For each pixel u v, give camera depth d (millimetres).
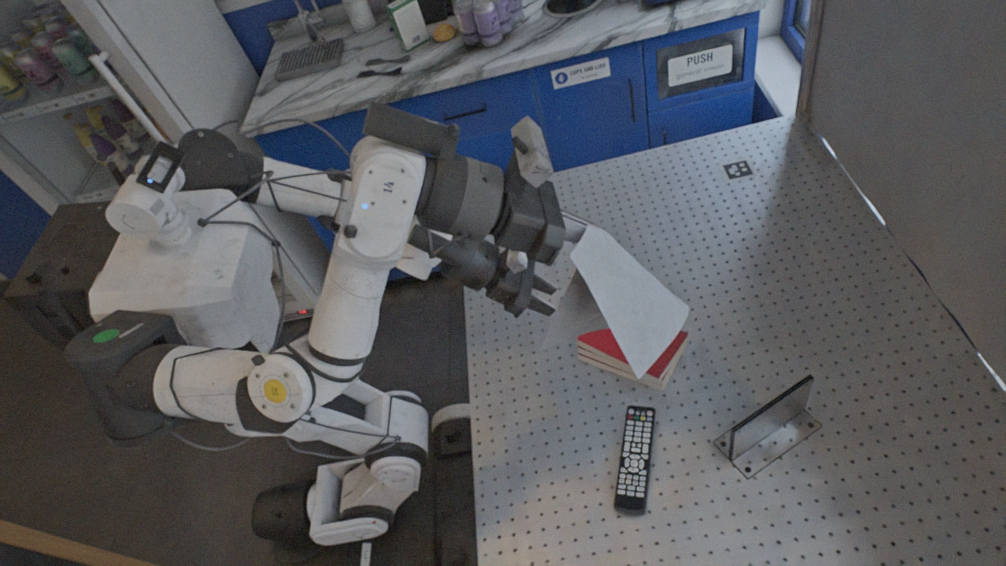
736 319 1187
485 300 1370
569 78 1828
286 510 1634
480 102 1873
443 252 971
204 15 2052
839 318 1137
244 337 952
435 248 966
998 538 865
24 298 861
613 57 1785
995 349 993
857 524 916
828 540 912
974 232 980
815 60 1394
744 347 1145
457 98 1858
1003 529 870
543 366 1223
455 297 2459
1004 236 920
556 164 2066
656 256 1335
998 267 946
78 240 924
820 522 929
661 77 1850
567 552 987
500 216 675
